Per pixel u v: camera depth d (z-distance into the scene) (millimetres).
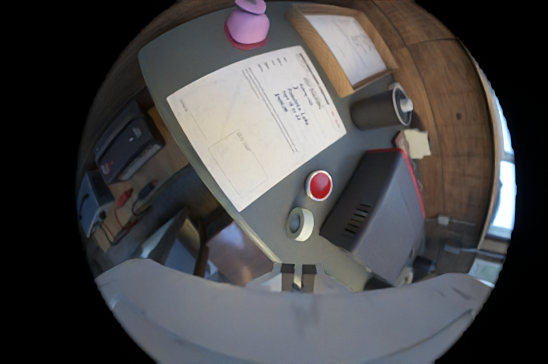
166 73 158
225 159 227
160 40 126
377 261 283
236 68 211
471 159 362
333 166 329
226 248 517
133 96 238
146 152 328
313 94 286
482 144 287
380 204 262
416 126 510
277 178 271
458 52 157
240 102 225
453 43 143
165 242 374
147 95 294
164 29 123
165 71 156
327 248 349
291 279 93
